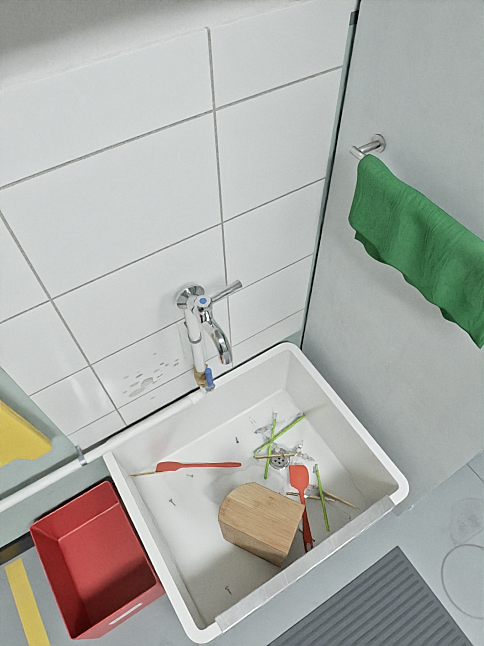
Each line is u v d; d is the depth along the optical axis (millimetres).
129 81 502
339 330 1063
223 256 821
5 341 679
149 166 599
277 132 678
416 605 1189
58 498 1185
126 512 1197
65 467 982
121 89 504
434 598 1198
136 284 749
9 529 1159
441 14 497
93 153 542
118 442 1015
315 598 1210
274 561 1072
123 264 700
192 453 1287
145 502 1210
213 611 1064
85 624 1142
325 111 700
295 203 825
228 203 730
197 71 538
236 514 953
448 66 520
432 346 789
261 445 1296
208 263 812
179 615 859
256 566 1118
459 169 575
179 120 573
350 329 1016
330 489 1221
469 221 599
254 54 562
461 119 539
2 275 593
